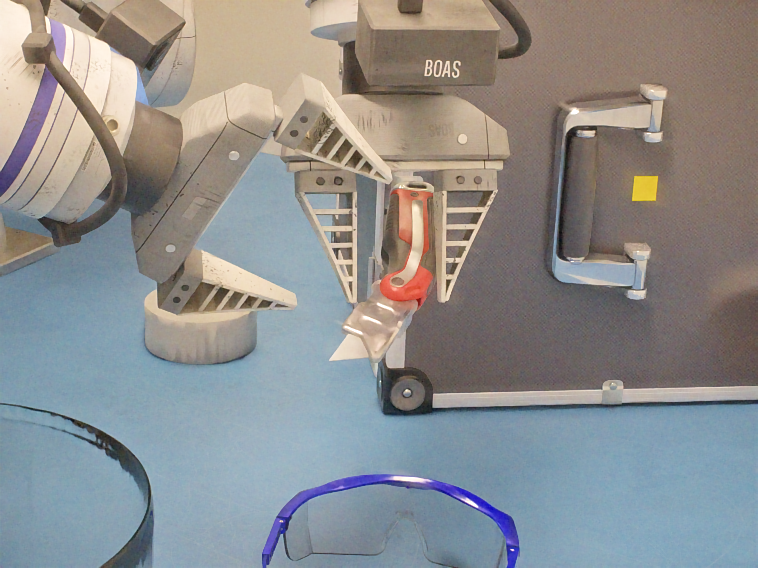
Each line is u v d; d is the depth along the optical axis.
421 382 1.303
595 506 1.188
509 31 1.215
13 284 1.548
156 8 0.950
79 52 0.837
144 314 1.492
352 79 0.927
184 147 0.873
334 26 0.917
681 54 1.239
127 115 0.841
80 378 1.359
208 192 0.893
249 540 1.125
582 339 1.315
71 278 1.568
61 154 0.826
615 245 1.289
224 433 1.275
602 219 1.280
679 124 1.260
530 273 1.288
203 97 1.994
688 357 1.334
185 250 0.917
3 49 0.810
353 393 1.351
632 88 1.244
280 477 1.211
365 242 1.431
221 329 1.387
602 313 1.309
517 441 1.280
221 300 0.955
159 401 1.324
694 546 1.140
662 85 1.240
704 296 1.316
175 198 0.892
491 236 1.272
